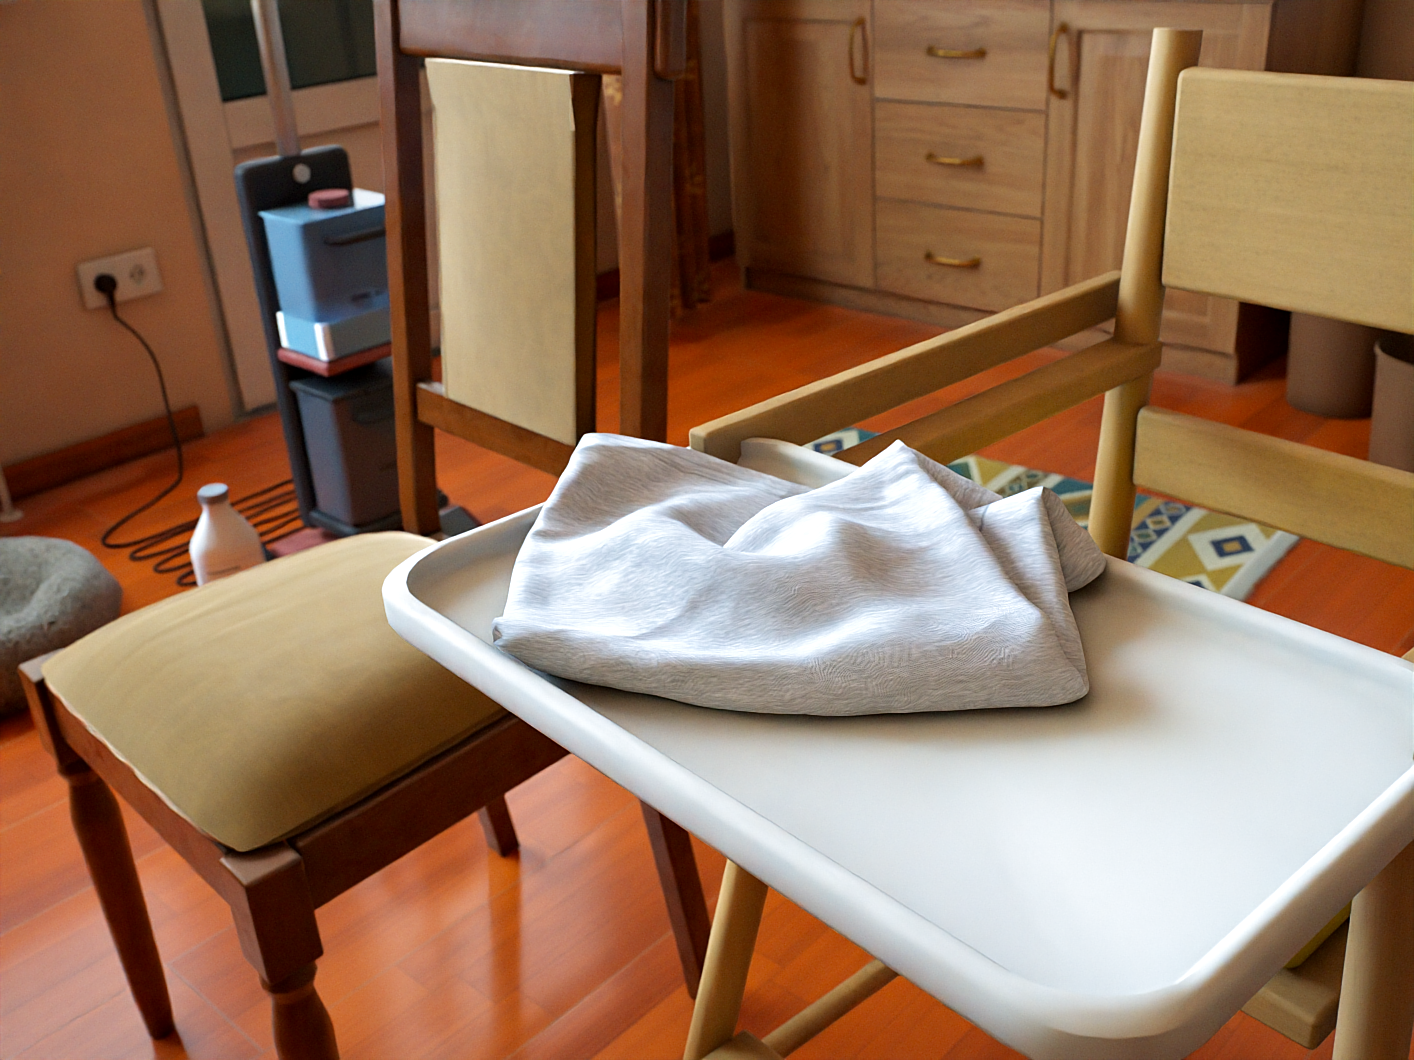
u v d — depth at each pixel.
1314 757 0.506
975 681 0.537
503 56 1.141
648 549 0.622
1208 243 0.895
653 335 1.090
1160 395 2.834
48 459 2.706
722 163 3.897
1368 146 0.800
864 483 0.676
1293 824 0.473
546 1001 1.419
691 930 1.338
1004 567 0.615
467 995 1.433
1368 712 0.530
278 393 2.117
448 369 1.301
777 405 0.788
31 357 2.646
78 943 1.539
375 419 2.049
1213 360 2.882
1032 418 0.881
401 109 1.266
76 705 1.136
